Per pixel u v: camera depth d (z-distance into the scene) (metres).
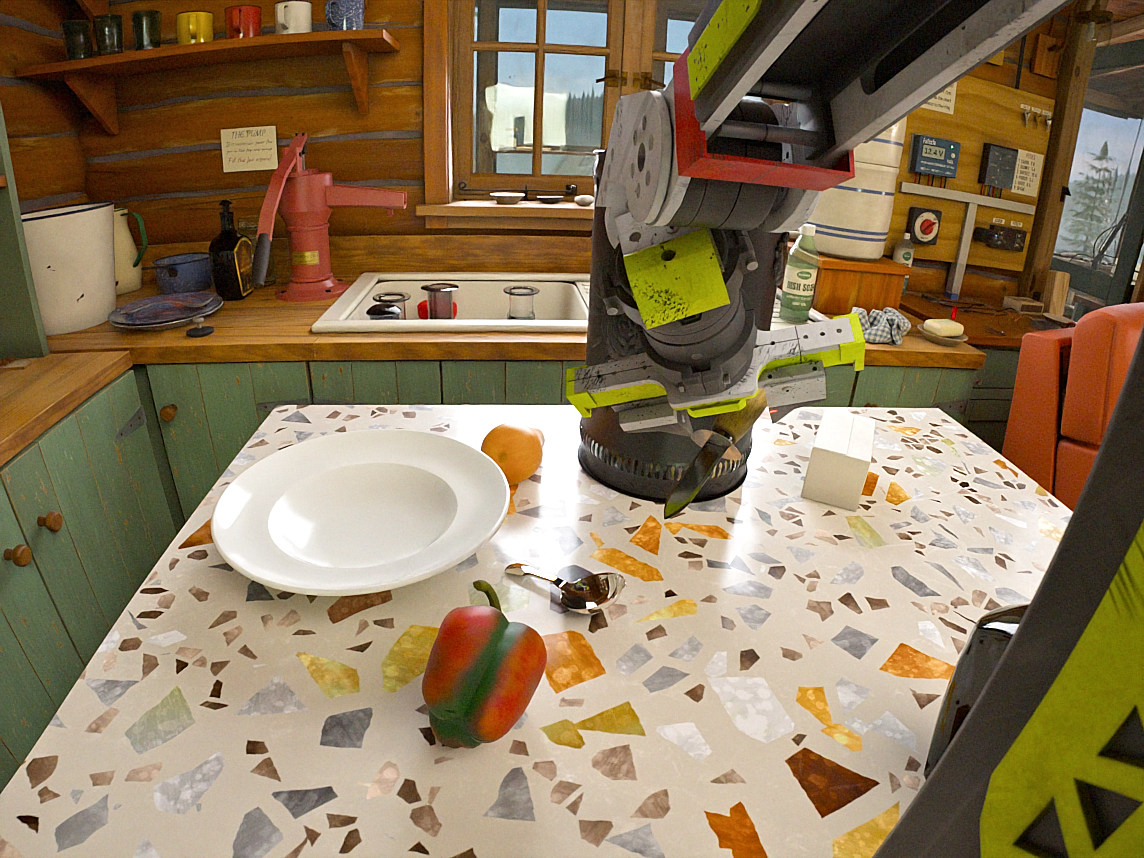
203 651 0.425
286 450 0.618
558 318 1.579
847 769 0.355
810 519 0.627
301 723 0.377
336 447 0.644
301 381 1.092
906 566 0.553
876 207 1.288
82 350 1.009
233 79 1.344
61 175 1.283
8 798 0.288
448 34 1.356
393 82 1.405
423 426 0.795
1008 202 1.604
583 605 0.501
